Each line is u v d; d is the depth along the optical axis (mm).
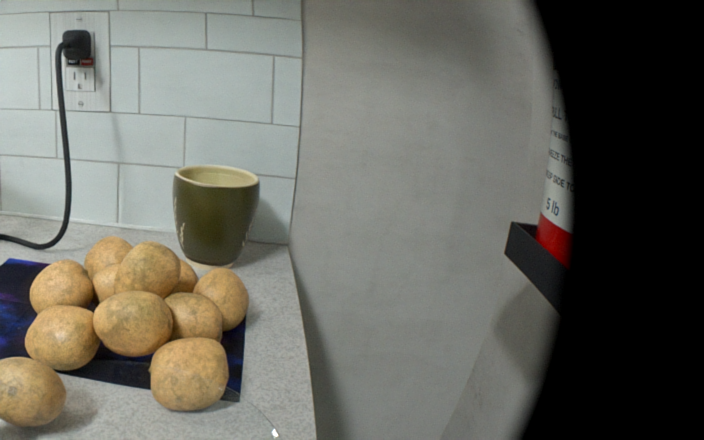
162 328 299
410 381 486
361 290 496
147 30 520
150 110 545
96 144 581
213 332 312
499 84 350
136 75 540
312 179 493
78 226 604
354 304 504
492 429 333
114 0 524
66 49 515
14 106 608
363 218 476
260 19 466
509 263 385
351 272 497
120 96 554
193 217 450
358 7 416
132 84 545
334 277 508
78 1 540
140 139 559
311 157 487
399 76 416
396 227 460
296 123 481
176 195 466
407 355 483
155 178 565
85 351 318
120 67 544
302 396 275
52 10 555
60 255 524
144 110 548
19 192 638
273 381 296
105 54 546
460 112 388
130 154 569
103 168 586
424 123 415
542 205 226
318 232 504
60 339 317
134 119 555
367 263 486
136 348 301
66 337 316
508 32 323
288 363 313
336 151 473
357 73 438
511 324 355
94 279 386
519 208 368
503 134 362
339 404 539
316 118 473
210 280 359
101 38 542
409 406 492
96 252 436
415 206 443
